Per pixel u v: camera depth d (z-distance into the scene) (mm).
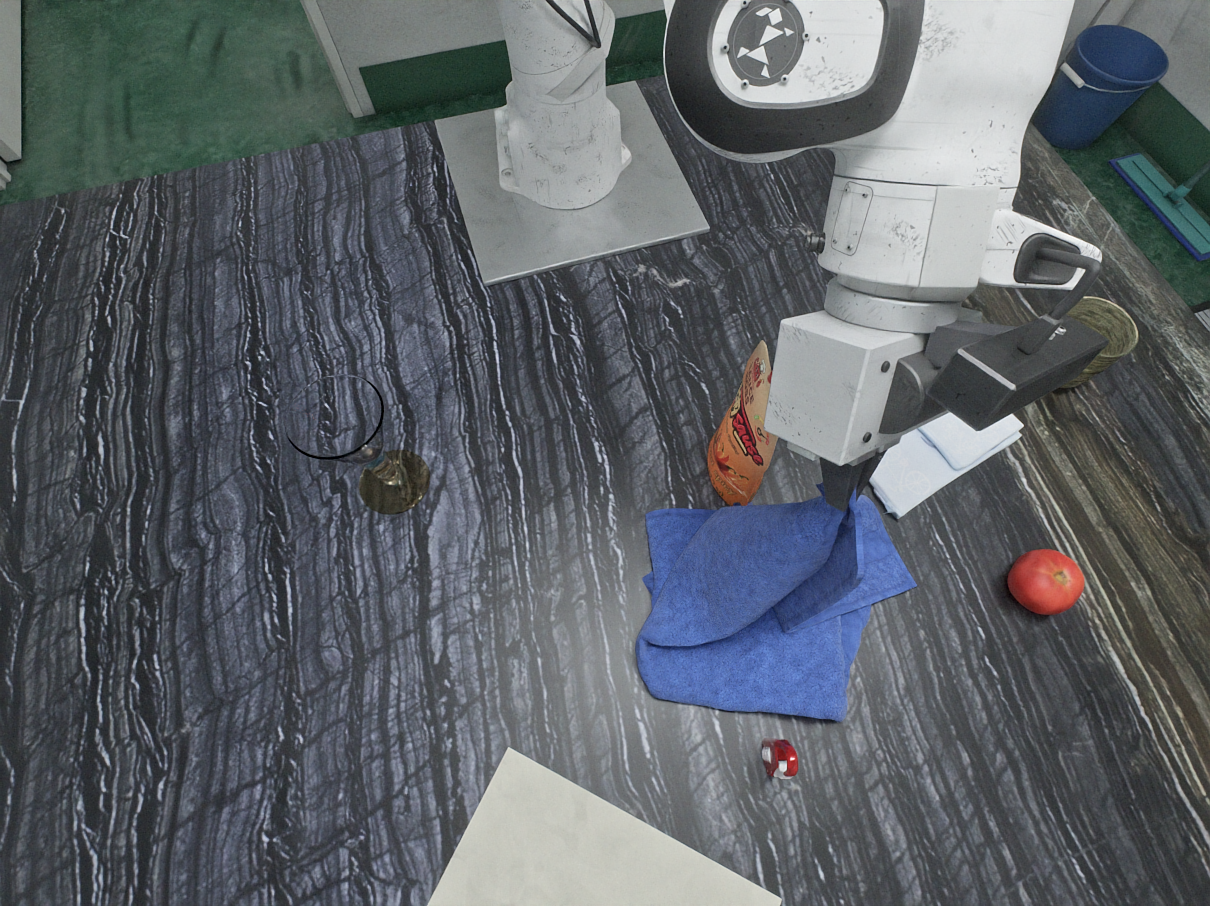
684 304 768
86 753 547
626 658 594
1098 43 1867
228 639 590
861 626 599
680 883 520
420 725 564
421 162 854
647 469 675
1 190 1756
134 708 563
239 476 657
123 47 2022
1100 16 1882
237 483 654
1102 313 688
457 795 542
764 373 514
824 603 496
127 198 811
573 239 793
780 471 679
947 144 271
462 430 688
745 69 263
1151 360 756
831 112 264
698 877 523
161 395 694
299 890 511
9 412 680
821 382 320
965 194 276
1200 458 702
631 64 2067
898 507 652
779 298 777
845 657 586
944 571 639
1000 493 677
